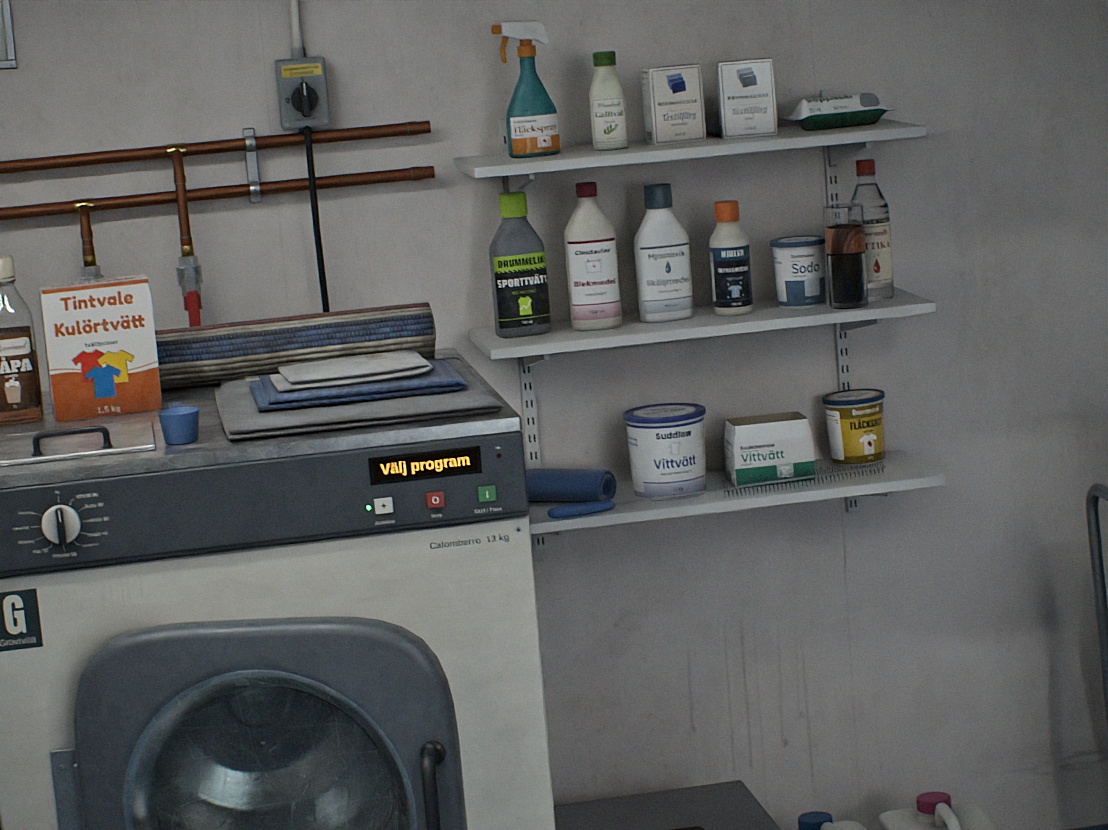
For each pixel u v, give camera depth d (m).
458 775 3.583
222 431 3.800
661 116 4.533
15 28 4.481
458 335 4.708
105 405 4.010
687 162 4.735
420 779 3.577
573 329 4.574
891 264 4.642
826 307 4.613
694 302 4.779
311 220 4.627
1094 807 5.087
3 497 3.607
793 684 4.931
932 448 4.908
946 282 4.861
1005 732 5.027
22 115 4.506
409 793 3.587
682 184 4.740
